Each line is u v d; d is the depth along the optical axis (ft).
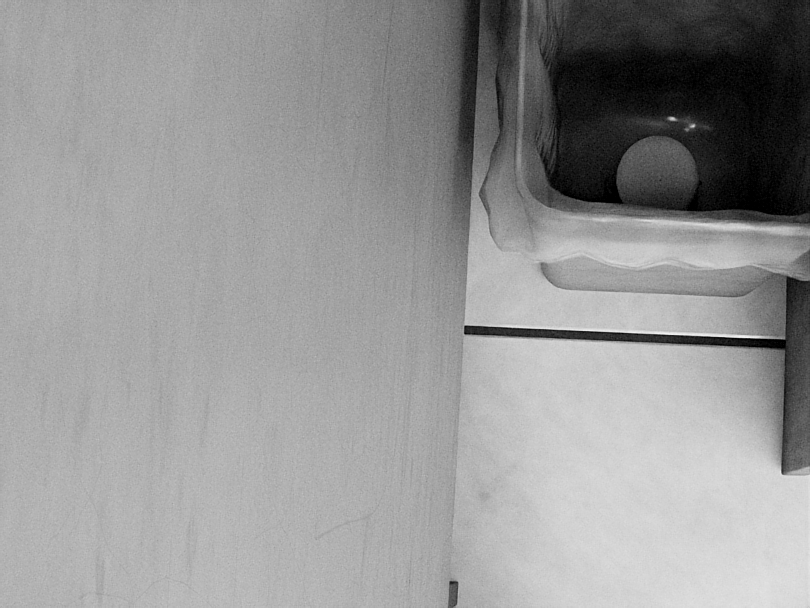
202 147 0.697
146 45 0.590
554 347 3.196
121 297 0.575
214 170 0.724
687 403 3.146
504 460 3.165
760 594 3.059
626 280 2.990
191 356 0.694
